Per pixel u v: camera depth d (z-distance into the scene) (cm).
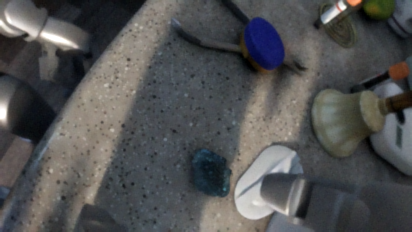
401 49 38.9
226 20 25.0
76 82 39.6
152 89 20.1
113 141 17.9
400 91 28.4
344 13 33.7
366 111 20.6
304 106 25.2
